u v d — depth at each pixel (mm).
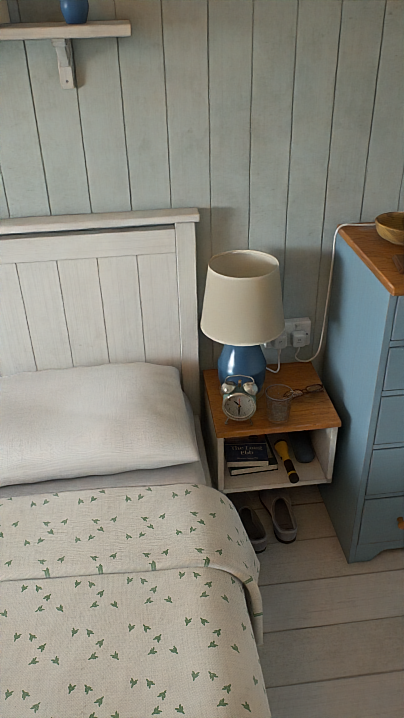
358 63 1557
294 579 1890
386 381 1565
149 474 1564
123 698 1060
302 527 2066
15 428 1522
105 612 1202
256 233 1766
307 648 1697
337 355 1864
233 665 1113
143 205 1683
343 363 1813
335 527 2037
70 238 1651
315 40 1517
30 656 1127
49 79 1491
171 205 1696
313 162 1677
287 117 1606
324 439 1857
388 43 1541
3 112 1518
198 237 1751
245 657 1144
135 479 1550
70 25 1316
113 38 1462
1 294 1718
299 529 2059
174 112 1566
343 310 1774
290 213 1747
